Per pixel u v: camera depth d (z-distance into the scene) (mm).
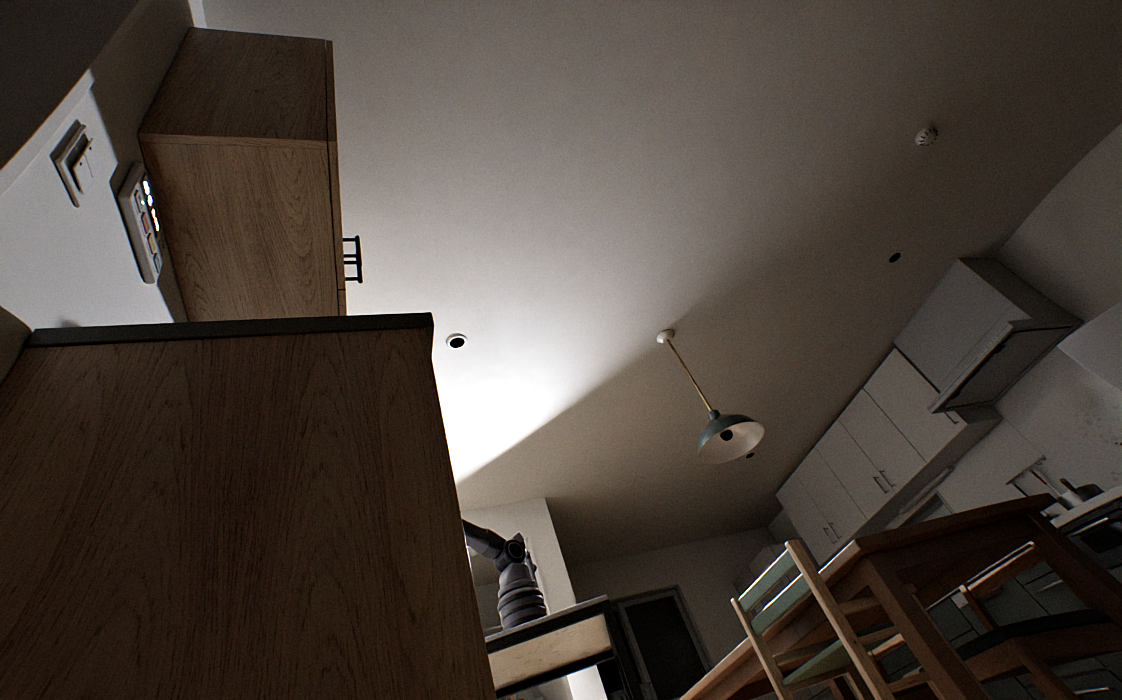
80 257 800
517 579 2082
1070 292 3355
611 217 2605
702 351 3528
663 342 3298
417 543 579
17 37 870
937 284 3748
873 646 1796
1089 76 2859
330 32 1786
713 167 2579
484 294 2703
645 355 3392
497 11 1885
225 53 1392
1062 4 2520
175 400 645
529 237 2549
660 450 4235
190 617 489
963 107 2757
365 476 622
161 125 1082
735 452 2926
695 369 3641
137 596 493
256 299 1364
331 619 511
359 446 649
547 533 4013
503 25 1920
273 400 672
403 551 570
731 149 2540
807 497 4956
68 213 775
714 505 5209
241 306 1365
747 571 5181
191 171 1120
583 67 2097
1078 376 3341
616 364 3372
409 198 2255
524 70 2043
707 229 2830
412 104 2013
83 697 444
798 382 4118
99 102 898
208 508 562
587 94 2172
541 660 2023
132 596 492
